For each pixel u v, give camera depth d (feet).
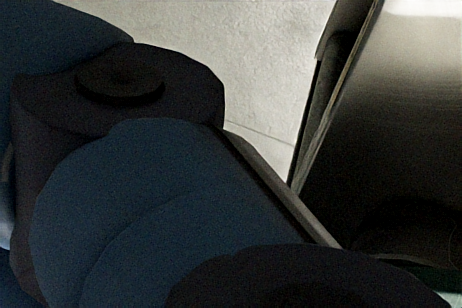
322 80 4.090
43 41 0.229
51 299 0.207
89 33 0.234
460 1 2.054
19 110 0.216
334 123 2.201
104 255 0.190
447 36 2.088
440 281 1.885
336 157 2.234
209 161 0.203
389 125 2.186
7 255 0.270
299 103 5.377
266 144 5.503
